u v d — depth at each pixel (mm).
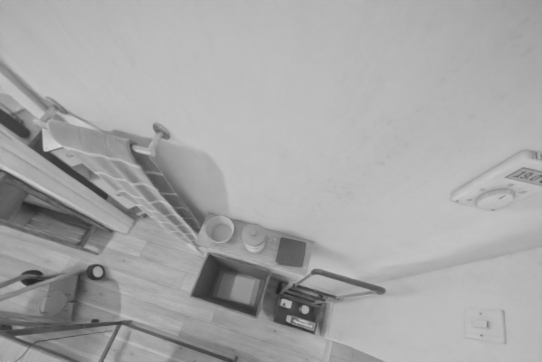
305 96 272
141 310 1640
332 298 1184
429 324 623
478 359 463
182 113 362
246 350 1546
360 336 1005
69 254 1791
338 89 253
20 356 744
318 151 351
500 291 459
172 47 264
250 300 1646
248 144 385
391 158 322
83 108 429
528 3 158
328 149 341
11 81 398
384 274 843
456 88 218
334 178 402
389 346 773
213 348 1551
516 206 337
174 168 547
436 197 370
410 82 225
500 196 294
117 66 313
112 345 1559
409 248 576
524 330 398
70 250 1803
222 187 566
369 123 281
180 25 239
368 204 446
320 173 400
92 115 441
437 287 634
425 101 238
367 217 494
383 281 937
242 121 340
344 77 239
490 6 164
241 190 551
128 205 1654
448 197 361
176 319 1618
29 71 377
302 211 559
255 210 640
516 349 402
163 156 509
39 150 1219
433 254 567
